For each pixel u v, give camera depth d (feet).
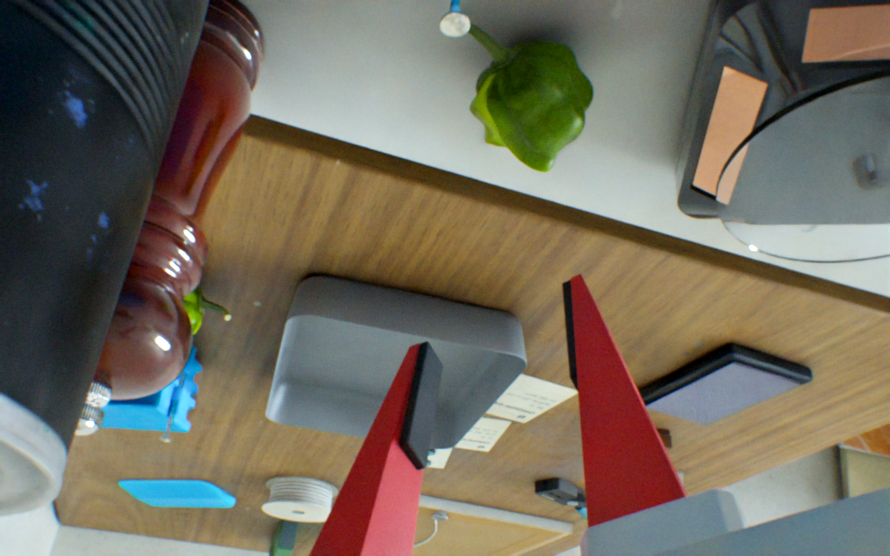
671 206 1.277
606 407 0.368
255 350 2.017
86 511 3.621
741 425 2.212
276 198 1.447
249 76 1.008
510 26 0.989
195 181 0.884
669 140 1.145
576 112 0.930
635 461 0.327
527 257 1.555
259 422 2.471
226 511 3.461
